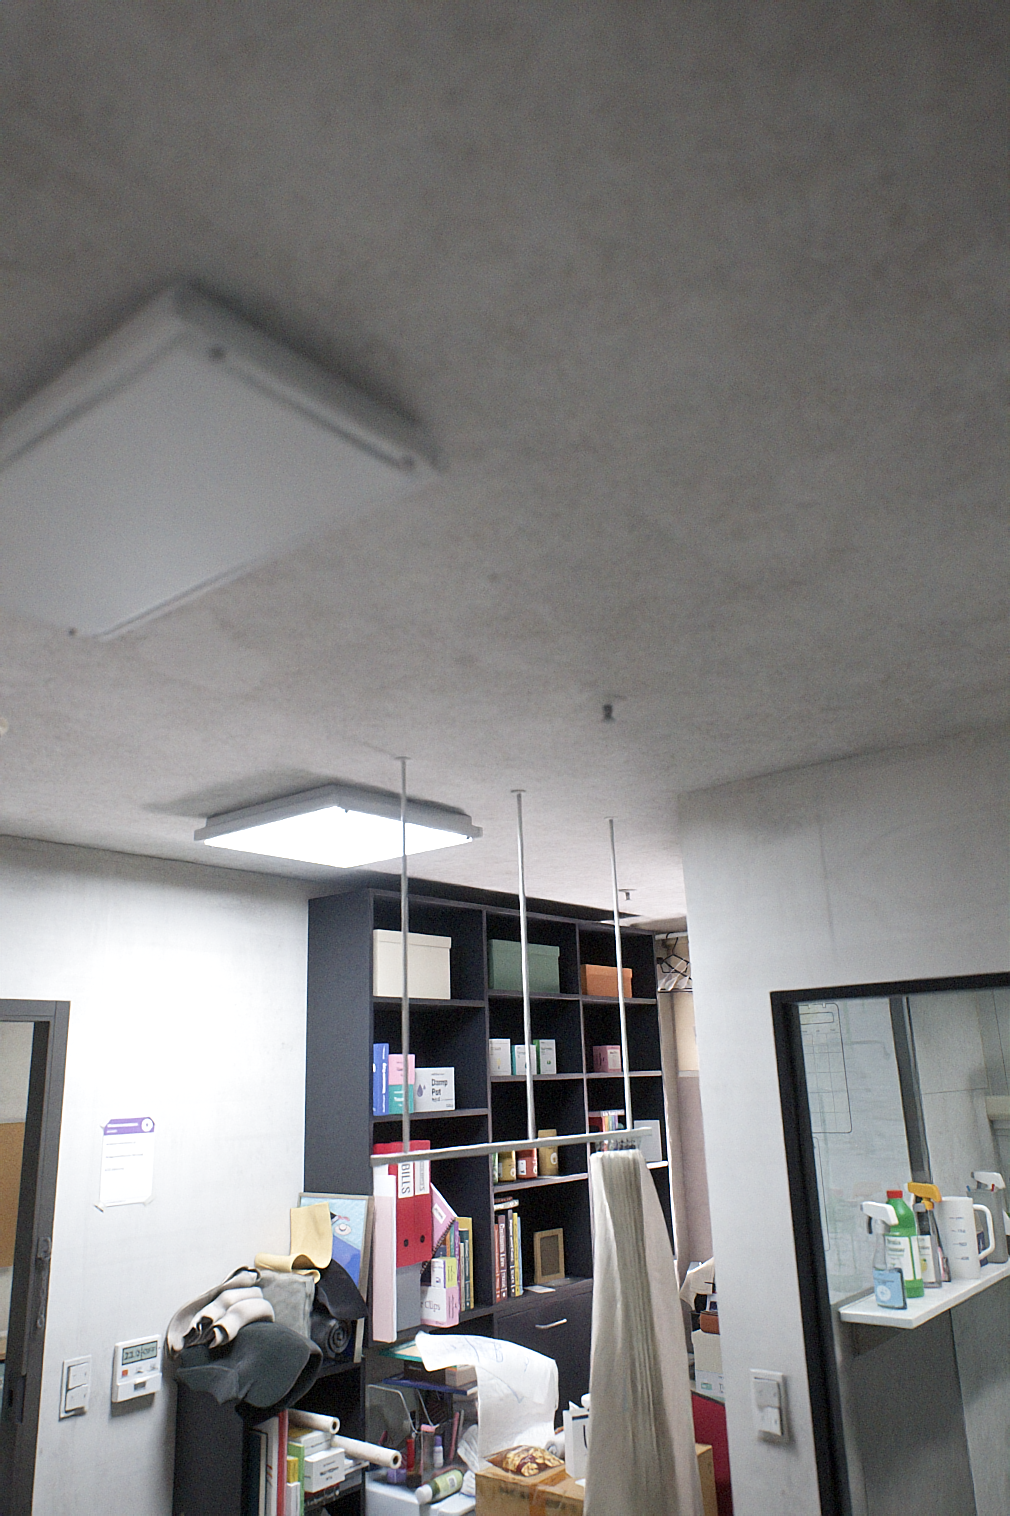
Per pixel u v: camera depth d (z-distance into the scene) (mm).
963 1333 3204
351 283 895
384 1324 2961
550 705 1927
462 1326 3416
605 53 701
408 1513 2777
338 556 1356
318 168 781
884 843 2237
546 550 1360
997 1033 3862
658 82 723
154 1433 2732
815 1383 2111
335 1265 3026
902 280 914
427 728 2028
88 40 680
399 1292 3099
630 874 3582
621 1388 2286
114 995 2887
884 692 1921
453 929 3764
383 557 1363
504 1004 4109
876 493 1252
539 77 716
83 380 916
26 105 723
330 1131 3205
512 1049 3764
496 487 1211
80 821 2627
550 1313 3553
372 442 1015
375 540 1319
